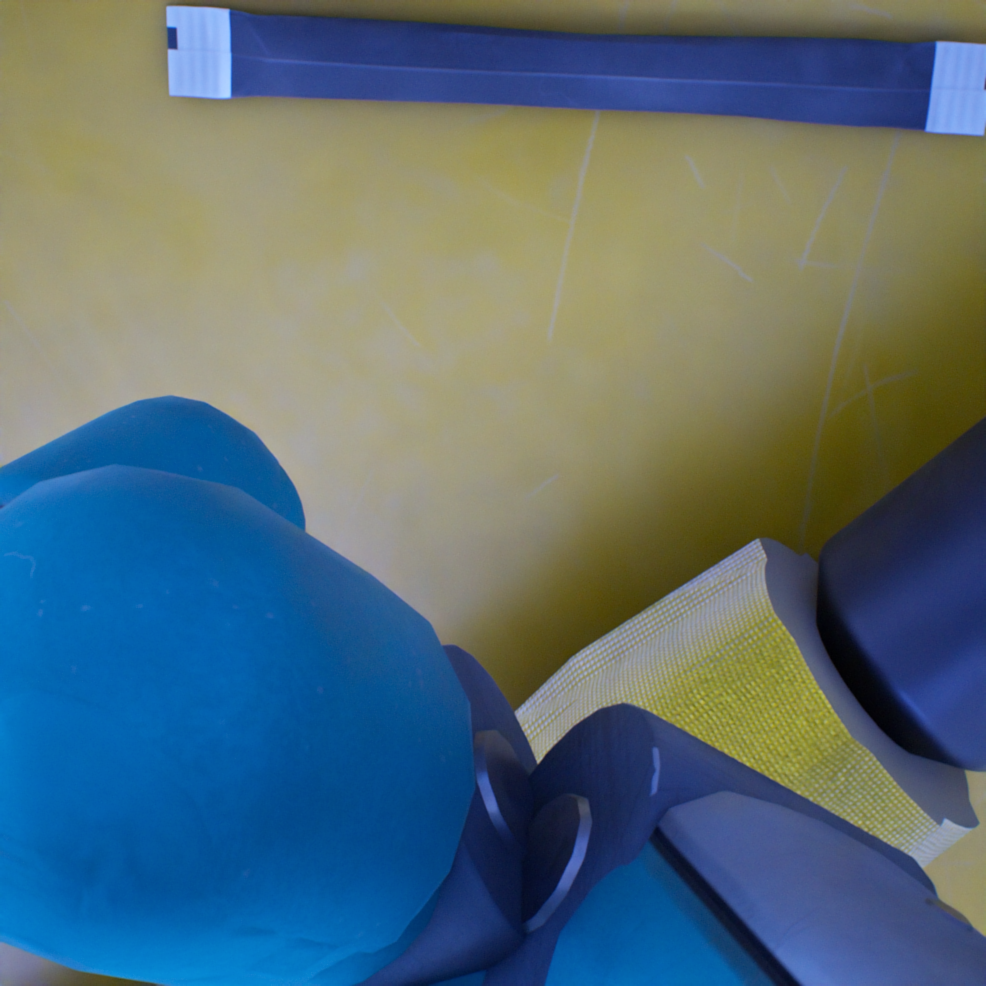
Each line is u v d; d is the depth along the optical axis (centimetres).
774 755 23.2
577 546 27.6
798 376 26.3
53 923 6.8
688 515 27.3
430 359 26.6
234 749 6.7
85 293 26.5
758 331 26.1
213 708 6.7
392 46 24.2
